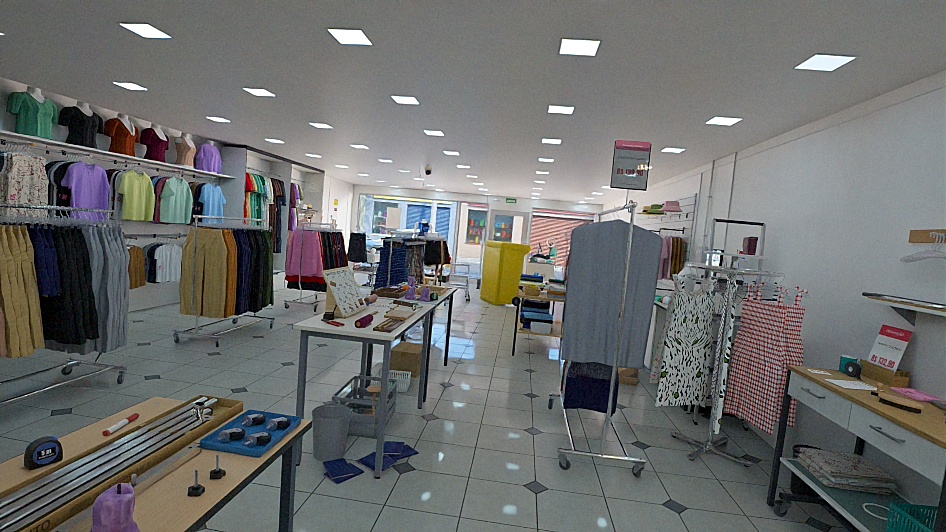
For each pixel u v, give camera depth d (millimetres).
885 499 2266
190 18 2602
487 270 9947
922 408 1925
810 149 3461
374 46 2811
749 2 1916
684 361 3272
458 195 13228
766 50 2348
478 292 11326
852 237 2919
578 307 3176
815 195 3350
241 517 2190
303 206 9969
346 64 3183
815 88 2788
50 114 4506
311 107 4529
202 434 1372
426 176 9813
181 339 5031
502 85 3342
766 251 3971
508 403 4045
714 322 4139
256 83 3838
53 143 4608
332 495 2446
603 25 2264
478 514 2400
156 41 3016
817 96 2919
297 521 2205
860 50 2227
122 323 3615
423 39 2642
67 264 3125
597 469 2996
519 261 9640
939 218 2288
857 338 2787
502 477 2794
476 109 4068
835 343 2982
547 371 5128
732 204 4730
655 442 3491
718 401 2948
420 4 2223
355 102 4194
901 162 2568
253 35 2789
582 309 3165
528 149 5720
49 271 2996
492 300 9626
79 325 3153
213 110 5039
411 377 4505
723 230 4889
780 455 2680
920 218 2405
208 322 5897
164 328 5406
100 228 3407
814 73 2567
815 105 3091
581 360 3171
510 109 3966
